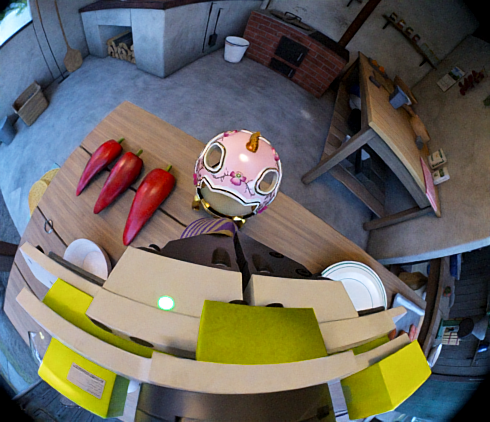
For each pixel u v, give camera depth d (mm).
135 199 276
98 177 290
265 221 356
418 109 1211
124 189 284
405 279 1030
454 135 665
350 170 1277
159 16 748
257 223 350
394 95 835
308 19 1456
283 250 347
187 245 76
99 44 1080
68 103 1017
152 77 1337
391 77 1491
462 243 450
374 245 1274
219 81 1512
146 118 358
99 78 1188
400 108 998
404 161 668
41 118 881
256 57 1765
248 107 1478
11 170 653
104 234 264
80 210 260
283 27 1278
